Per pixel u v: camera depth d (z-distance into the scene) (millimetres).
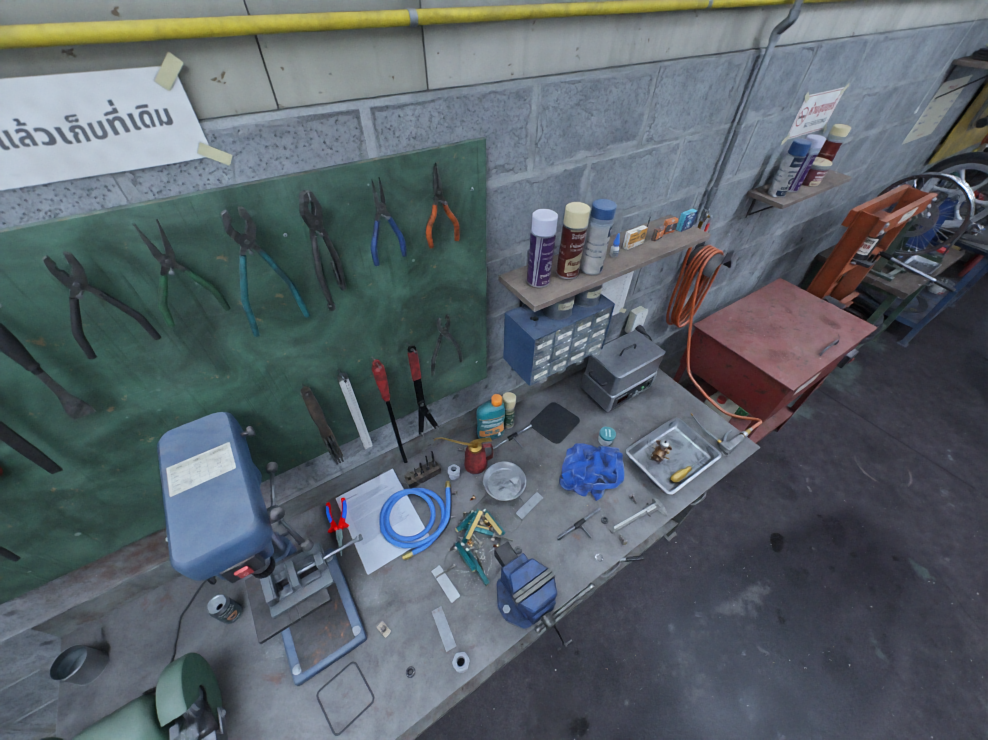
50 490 823
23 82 518
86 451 815
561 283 1175
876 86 1785
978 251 2794
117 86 565
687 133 1285
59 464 802
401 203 865
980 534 2254
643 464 1523
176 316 756
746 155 1548
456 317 1166
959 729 1681
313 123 721
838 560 2141
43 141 557
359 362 1068
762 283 2517
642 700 1724
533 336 1241
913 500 2386
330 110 725
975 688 1777
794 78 1422
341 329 974
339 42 683
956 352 3292
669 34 1037
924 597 2026
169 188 665
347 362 1046
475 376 1390
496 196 1031
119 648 1099
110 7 531
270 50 642
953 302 3696
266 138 696
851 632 1914
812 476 2482
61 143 567
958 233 2267
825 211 2370
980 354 3282
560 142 1039
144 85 578
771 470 2505
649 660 1822
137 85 575
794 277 2803
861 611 1976
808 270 2886
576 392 1766
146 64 578
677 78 1124
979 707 1732
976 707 1732
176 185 667
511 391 1636
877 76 1736
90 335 699
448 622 1158
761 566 2111
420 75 780
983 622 1955
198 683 928
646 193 1356
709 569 2096
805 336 2004
